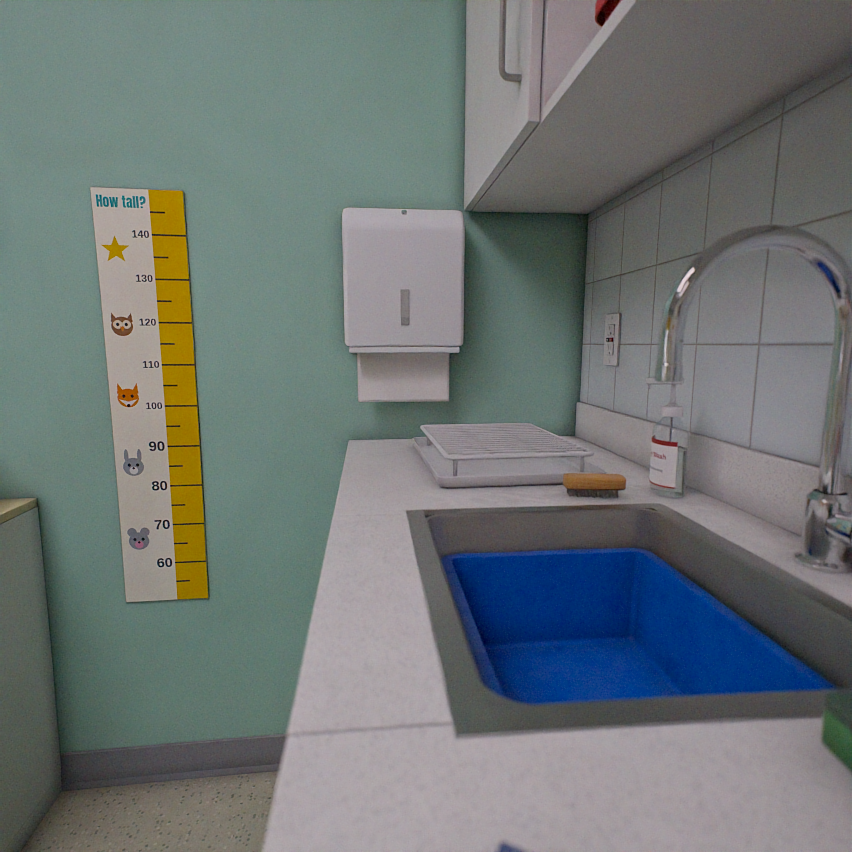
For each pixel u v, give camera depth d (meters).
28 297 1.296
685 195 0.965
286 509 1.428
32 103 1.241
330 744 0.341
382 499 0.868
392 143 1.326
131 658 1.444
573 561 0.783
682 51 0.622
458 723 0.357
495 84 1.008
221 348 1.354
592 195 1.211
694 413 0.944
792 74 0.680
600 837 0.279
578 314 1.431
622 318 1.204
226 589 1.443
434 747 0.338
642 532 0.817
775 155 0.757
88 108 1.253
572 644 0.783
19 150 1.251
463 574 0.768
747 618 0.618
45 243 1.283
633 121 0.812
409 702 0.380
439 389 1.366
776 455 0.759
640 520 0.816
